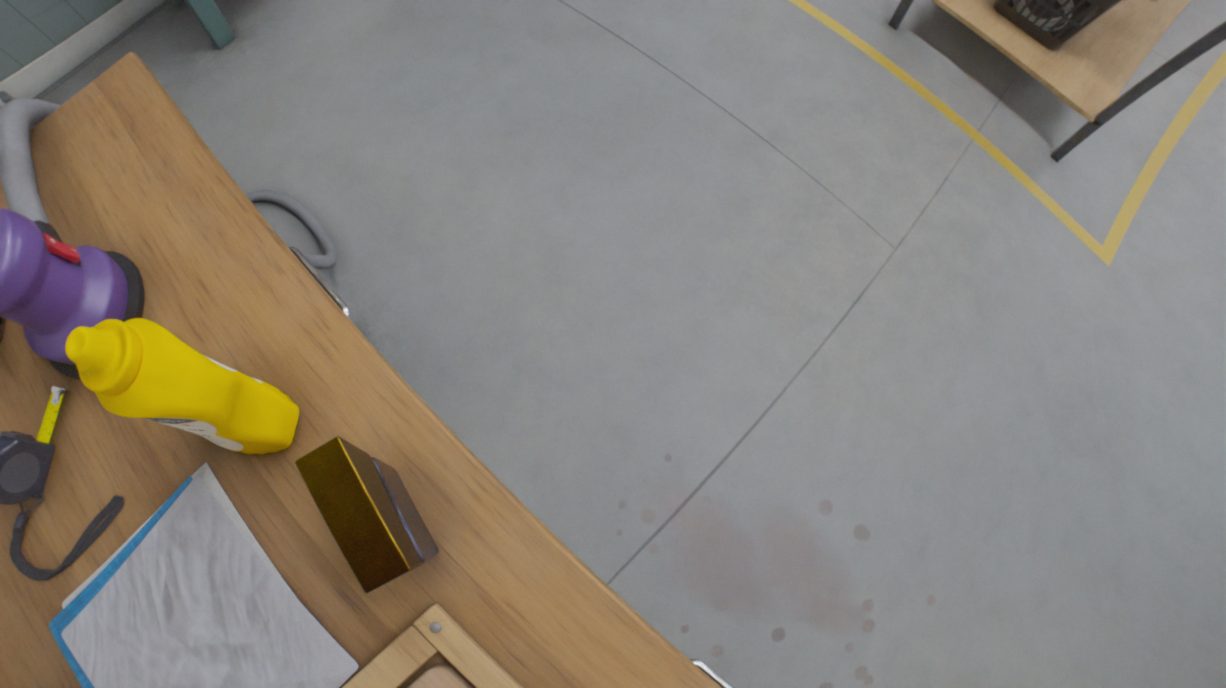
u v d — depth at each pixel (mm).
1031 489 1218
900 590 1160
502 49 1609
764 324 1352
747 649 1134
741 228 1427
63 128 517
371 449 413
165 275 457
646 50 1607
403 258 1405
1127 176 1514
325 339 438
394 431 417
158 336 282
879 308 1364
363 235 1425
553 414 1291
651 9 1663
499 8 1667
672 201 1449
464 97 1554
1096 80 1385
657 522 1220
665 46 1613
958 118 1558
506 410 1294
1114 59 1414
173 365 282
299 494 403
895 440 1266
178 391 282
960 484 1229
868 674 1104
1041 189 1487
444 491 405
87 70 1667
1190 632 1102
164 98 523
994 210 1459
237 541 386
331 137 1522
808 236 1422
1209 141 1561
